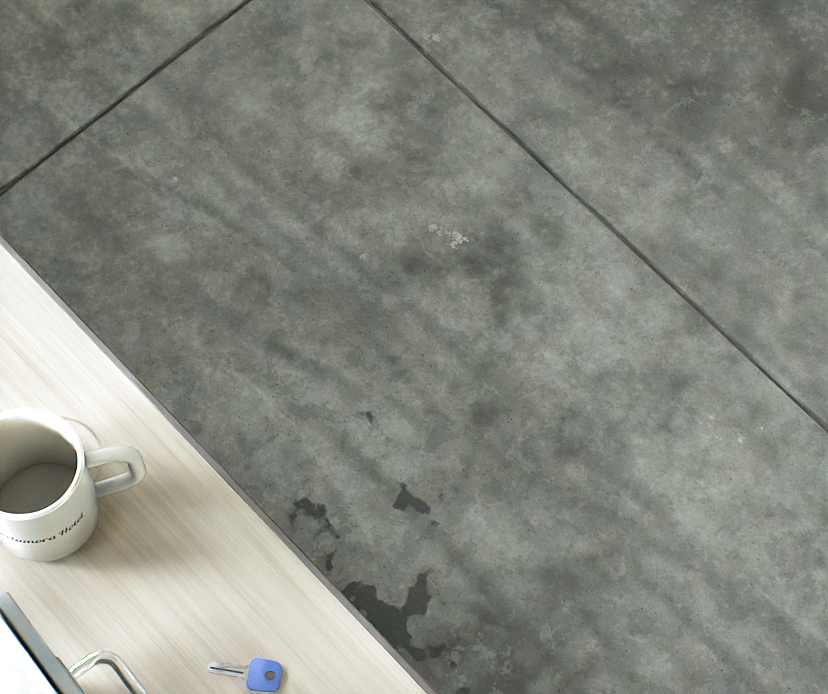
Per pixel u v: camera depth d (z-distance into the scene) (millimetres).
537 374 2755
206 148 2883
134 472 1676
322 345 2776
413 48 2932
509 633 2633
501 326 2780
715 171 2855
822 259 2805
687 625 2632
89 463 1647
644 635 2628
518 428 2729
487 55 2925
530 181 2855
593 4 2951
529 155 2871
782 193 2841
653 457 2711
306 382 2758
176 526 1711
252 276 2814
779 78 2903
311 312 2793
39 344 1771
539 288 2799
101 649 1676
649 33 2932
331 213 2844
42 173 2875
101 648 1677
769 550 2664
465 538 2678
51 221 2849
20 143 2892
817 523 2675
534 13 2948
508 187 2853
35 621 1686
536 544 2673
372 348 2773
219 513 1715
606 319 2781
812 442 2714
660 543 2670
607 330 2775
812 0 2946
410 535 2681
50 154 2889
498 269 2810
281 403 2748
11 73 2931
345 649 1672
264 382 2759
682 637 2626
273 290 2806
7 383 1759
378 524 2687
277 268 2817
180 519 1713
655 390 2744
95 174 2873
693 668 2612
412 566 2666
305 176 2865
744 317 2778
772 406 2733
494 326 2781
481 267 2811
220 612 1685
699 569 2657
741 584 2649
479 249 2821
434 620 2641
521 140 2878
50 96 2917
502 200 2846
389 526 2686
